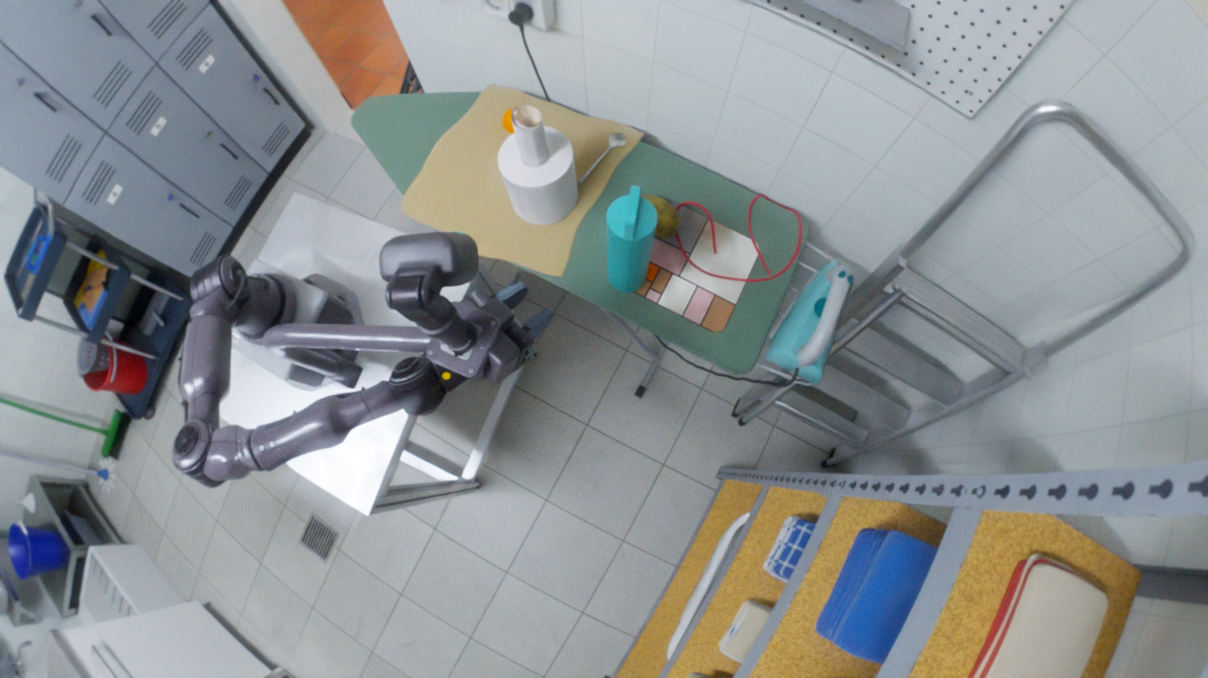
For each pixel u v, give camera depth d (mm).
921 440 1176
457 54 1060
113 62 881
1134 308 542
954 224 766
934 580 394
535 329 584
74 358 1441
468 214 936
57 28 606
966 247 795
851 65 609
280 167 1952
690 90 851
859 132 722
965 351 1104
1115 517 444
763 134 862
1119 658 305
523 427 1709
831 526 697
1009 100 481
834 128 748
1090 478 253
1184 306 412
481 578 1583
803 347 787
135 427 1697
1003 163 579
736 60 725
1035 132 490
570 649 1521
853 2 445
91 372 1450
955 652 344
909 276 857
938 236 822
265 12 1305
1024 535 368
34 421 1240
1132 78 304
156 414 1714
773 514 1062
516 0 758
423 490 1114
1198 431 330
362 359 913
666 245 913
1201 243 364
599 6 745
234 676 1207
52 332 1275
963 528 394
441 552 1604
